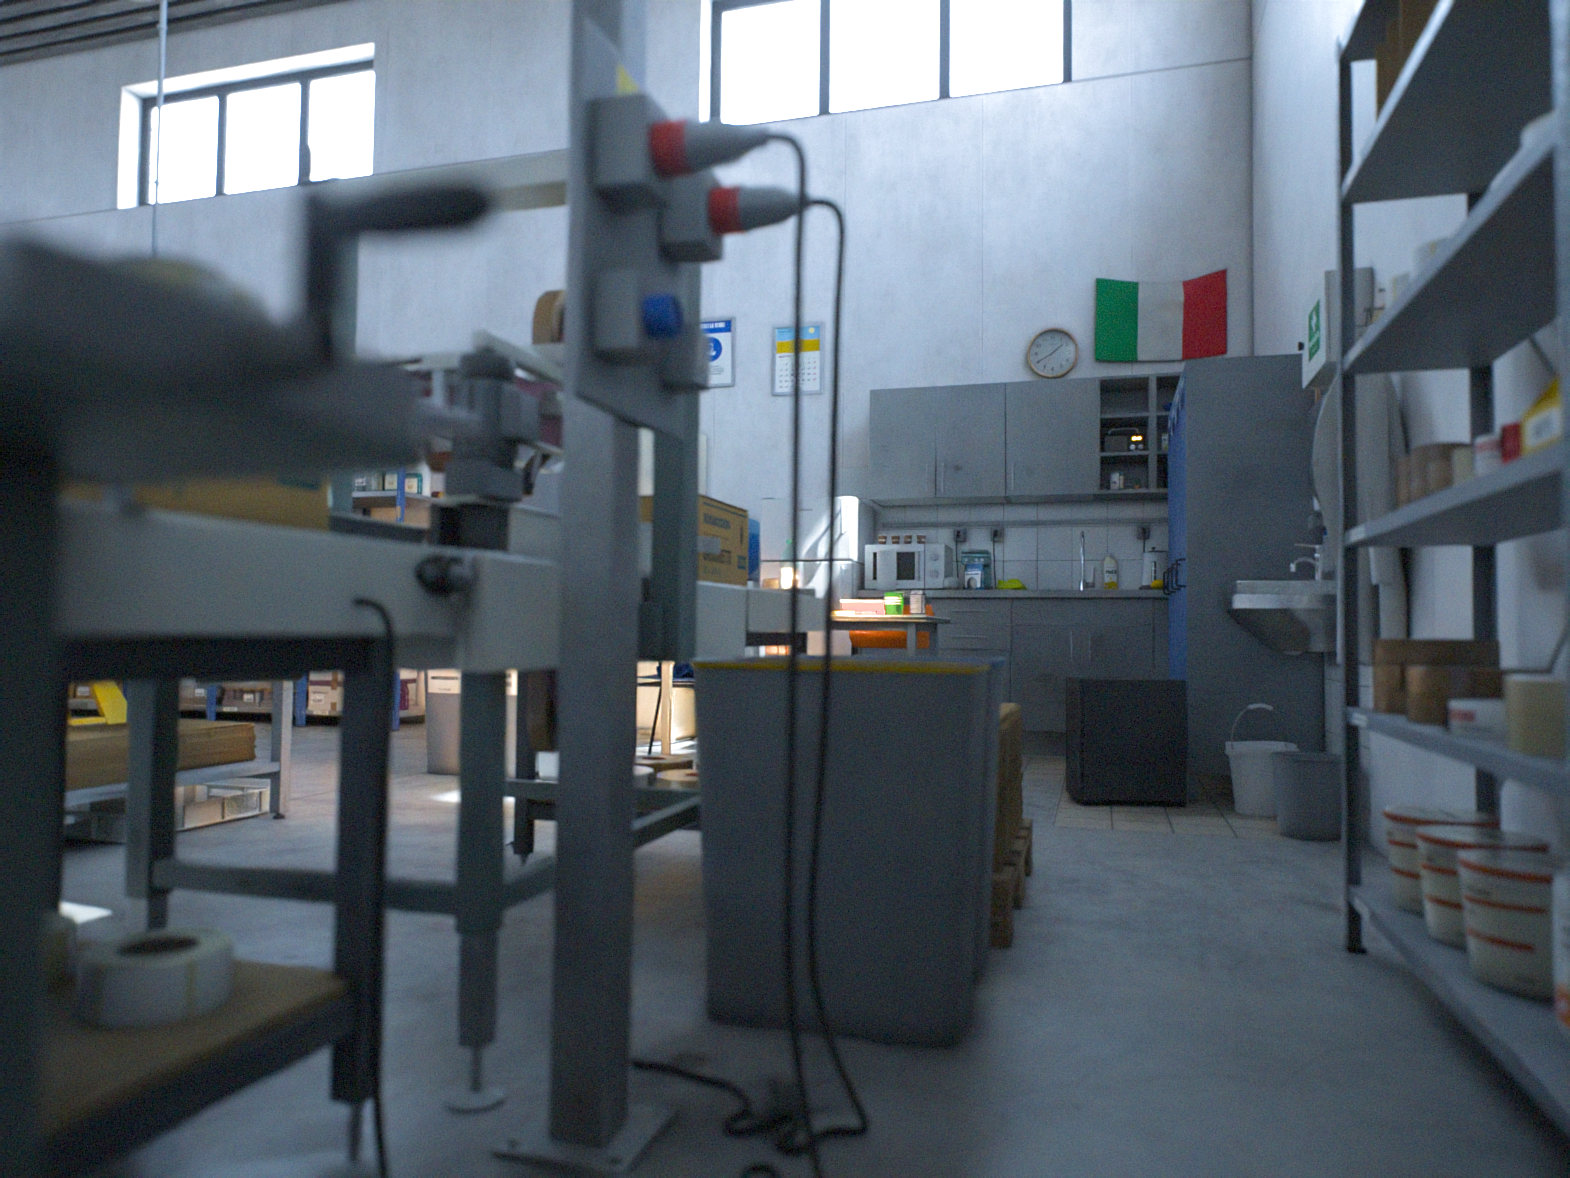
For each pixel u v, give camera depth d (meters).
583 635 1.384
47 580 0.537
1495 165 2.124
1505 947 1.584
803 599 2.974
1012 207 6.402
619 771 1.391
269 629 1.109
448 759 4.787
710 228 1.485
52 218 8.625
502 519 1.722
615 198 1.320
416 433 0.562
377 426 0.532
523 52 7.424
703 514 2.767
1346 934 2.246
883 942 1.719
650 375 1.459
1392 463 3.005
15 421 0.440
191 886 1.622
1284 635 3.808
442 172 2.071
